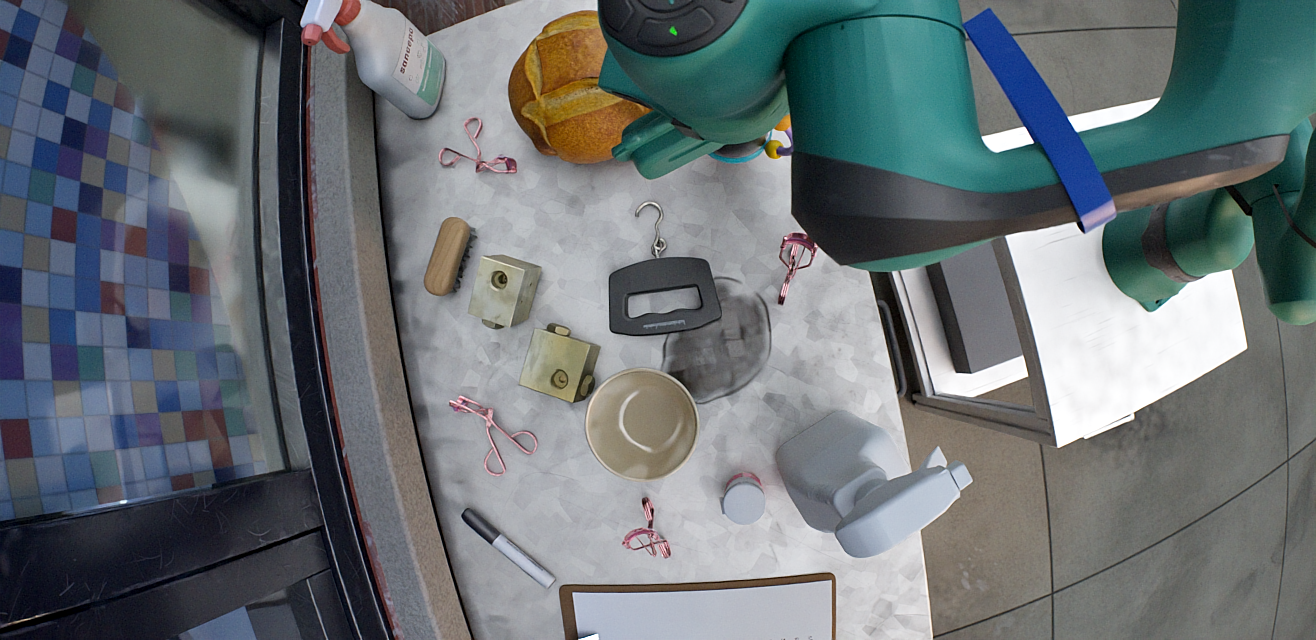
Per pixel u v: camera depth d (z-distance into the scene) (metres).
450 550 0.667
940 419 1.385
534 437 0.654
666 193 0.660
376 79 0.585
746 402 0.631
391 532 0.565
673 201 0.658
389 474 0.570
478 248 0.688
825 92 0.241
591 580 0.640
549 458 0.657
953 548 1.350
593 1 0.693
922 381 1.273
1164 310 0.651
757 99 0.289
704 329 0.642
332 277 0.596
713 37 0.213
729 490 0.563
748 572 0.616
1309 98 0.111
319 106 0.620
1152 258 0.569
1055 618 1.276
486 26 0.713
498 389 0.672
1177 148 0.160
